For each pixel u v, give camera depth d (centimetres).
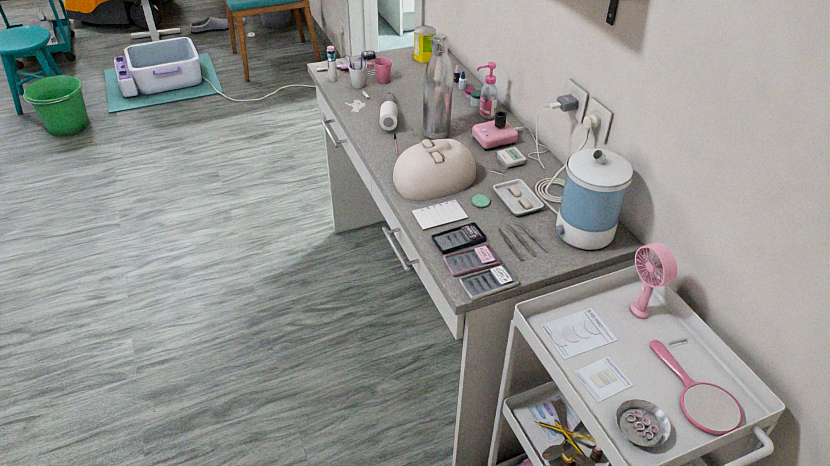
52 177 295.9
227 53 393.6
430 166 158.9
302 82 367.4
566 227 148.1
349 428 200.3
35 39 323.3
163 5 432.0
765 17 106.1
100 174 298.2
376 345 225.1
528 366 163.8
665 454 115.6
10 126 328.0
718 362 131.3
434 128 180.5
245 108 344.8
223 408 205.0
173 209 279.8
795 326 116.3
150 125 330.7
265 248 261.9
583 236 146.3
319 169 303.8
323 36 400.0
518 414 159.0
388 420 202.6
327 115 216.1
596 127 154.3
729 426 119.0
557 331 136.7
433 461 192.4
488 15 194.4
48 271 250.1
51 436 196.7
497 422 164.4
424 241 151.0
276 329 229.9
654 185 142.8
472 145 181.9
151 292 242.5
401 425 201.4
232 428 199.7
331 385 212.2
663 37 128.8
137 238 265.3
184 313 234.9
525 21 175.7
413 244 153.4
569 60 161.0
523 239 151.2
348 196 259.5
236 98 352.7
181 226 271.4
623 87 144.2
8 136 321.0
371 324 232.3
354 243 264.9
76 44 399.9
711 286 133.9
